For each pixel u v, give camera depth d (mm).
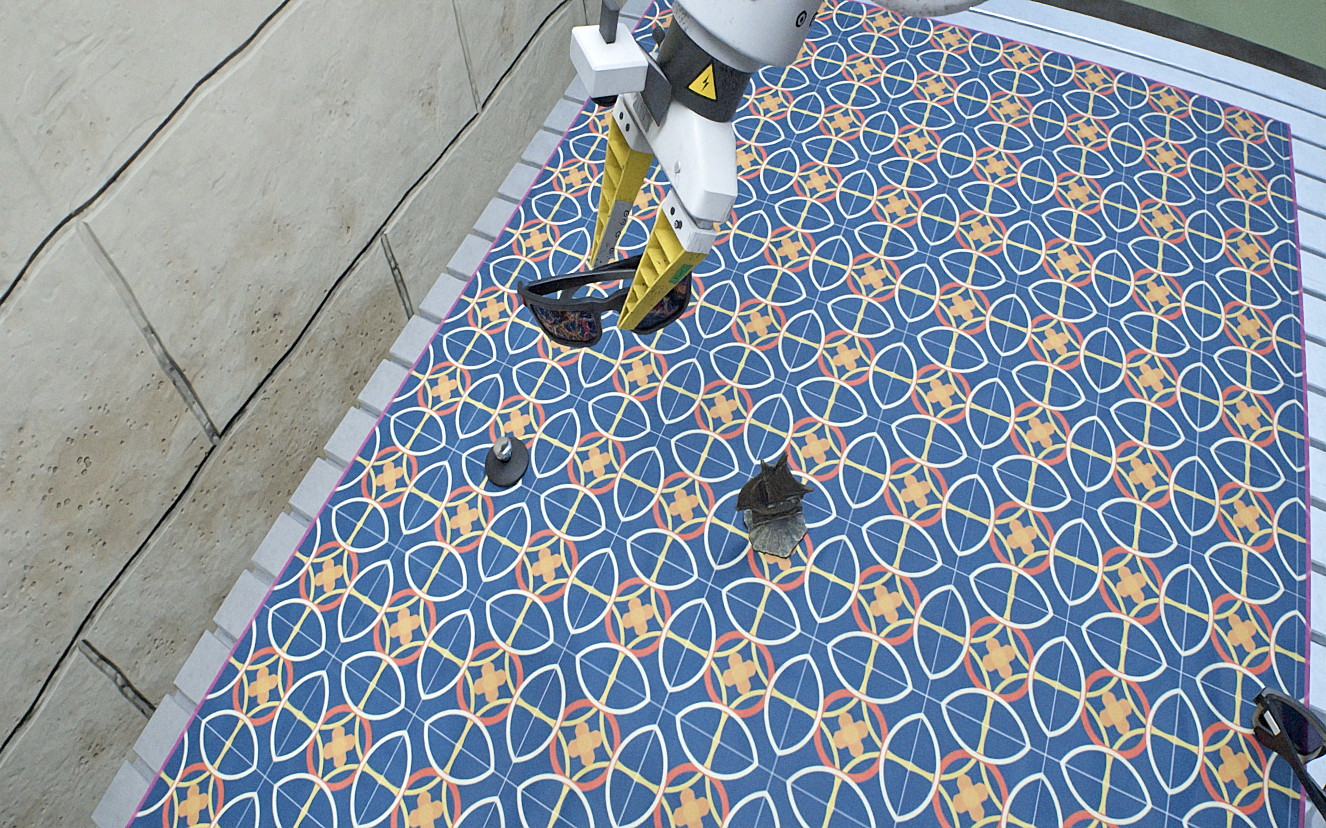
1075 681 643
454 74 1122
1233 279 835
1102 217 905
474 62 1154
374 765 680
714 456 801
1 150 621
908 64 1091
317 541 805
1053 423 773
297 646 747
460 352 914
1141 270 857
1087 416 772
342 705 712
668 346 882
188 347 847
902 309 869
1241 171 918
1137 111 993
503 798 654
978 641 673
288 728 706
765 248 941
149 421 825
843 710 658
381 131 1026
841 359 844
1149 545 694
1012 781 611
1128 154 954
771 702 669
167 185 776
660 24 1211
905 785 621
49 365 708
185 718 721
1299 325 793
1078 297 849
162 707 729
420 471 835
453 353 915
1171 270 852
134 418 807
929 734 639
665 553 752
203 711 722
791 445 797
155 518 860
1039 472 747
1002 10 1136
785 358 854
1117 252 875
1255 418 744
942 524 733
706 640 704
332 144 958
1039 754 618
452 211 1197
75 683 810
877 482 764
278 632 757
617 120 557
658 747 661
